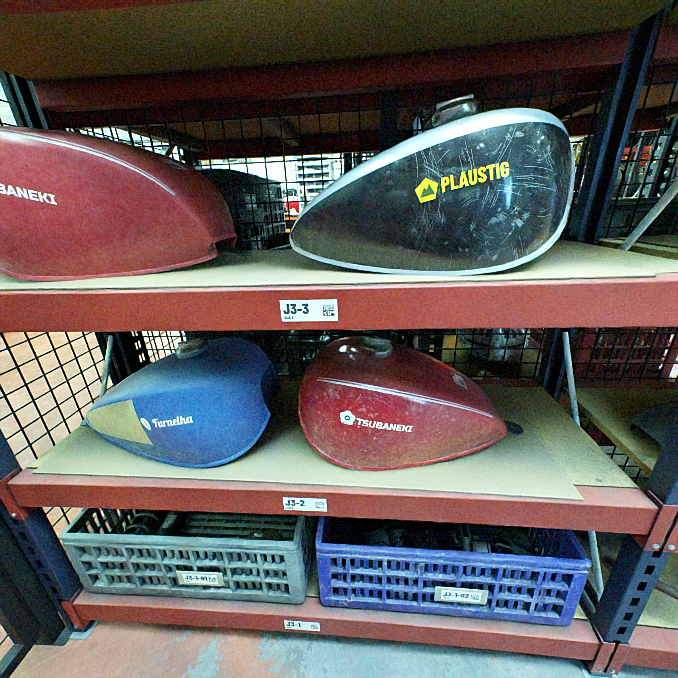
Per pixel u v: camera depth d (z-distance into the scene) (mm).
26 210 525
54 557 833
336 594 831
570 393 881
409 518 664
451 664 831
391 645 869
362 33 610
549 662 831
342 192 506
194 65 717
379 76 722
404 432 635
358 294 492
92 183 527
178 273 627
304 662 845
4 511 754
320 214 534
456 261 502
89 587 885
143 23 553
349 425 635
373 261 546
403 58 707
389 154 467
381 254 532
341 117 1227
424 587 788
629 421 820
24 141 491
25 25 555
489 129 428
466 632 790
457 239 481
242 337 1420
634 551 661
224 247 708
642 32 698
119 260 605
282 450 764
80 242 568
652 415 734
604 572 895
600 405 884
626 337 1309
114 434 743
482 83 784
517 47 686
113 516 983
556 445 751
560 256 622
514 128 428
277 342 1493
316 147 1523
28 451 1637
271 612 835
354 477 681
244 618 846
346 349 729
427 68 710
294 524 1054
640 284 454
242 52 664
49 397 2102
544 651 790
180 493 690
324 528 828
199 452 692
